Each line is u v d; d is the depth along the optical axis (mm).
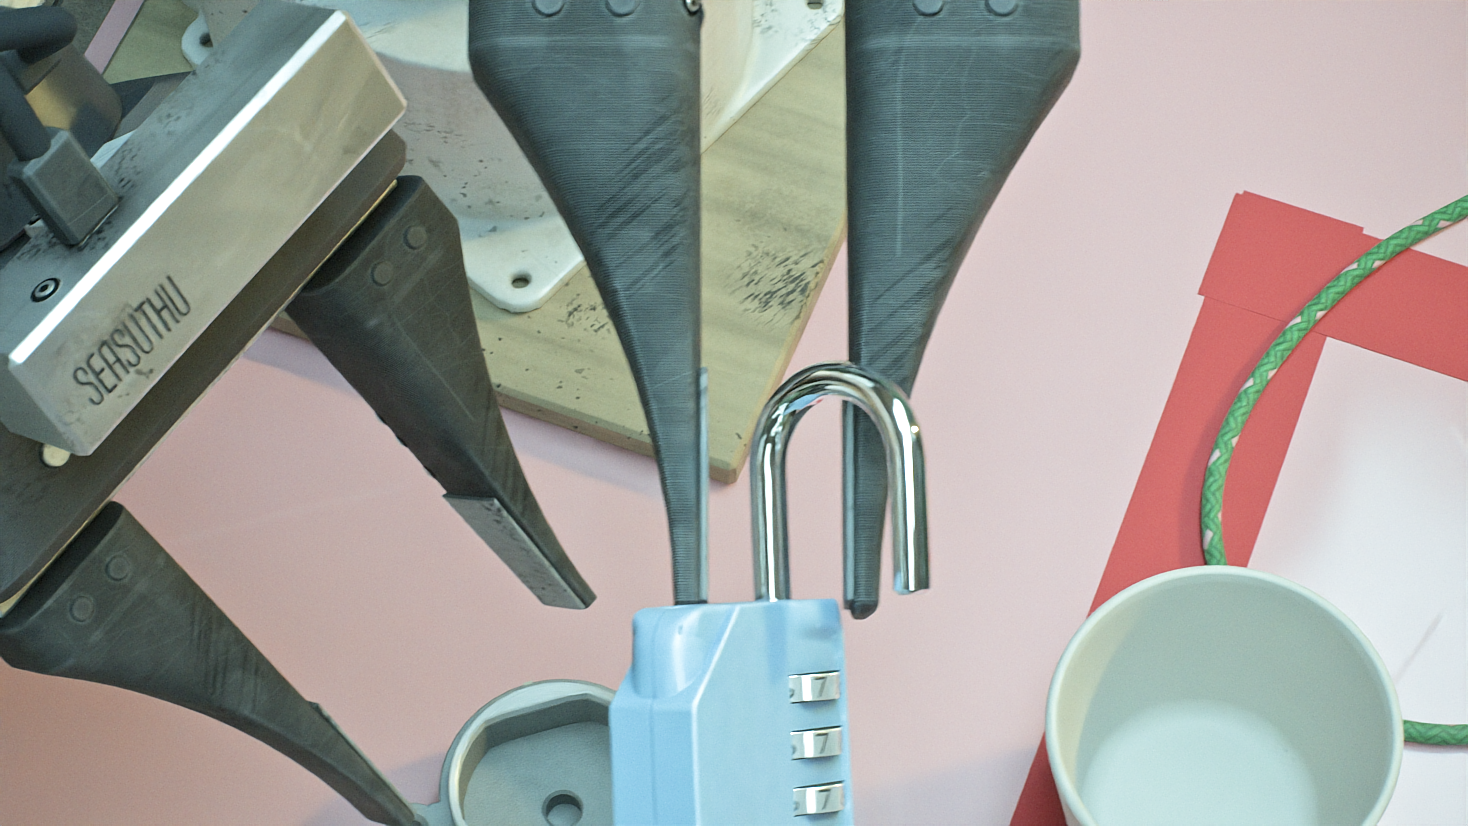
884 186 476
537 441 841
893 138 476
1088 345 850
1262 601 758
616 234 475
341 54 585
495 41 478
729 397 833
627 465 838
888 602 819
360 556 828
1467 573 818
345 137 590
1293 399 842
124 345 565
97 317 560
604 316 845
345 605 822
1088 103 884
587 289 849
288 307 668
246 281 581
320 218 642
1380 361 846
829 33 883
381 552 828
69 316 556
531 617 819
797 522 829
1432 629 812
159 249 567
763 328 842
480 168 830
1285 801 787
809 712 471
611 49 477
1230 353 848
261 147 577
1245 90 885
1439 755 796
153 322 569
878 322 474
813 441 840
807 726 470
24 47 553
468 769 783
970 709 805
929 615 817
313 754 656
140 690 635
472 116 808
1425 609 814
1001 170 479
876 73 478
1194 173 873
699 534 473
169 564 633
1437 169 872
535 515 683
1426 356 846
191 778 801
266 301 636
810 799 468
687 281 475
